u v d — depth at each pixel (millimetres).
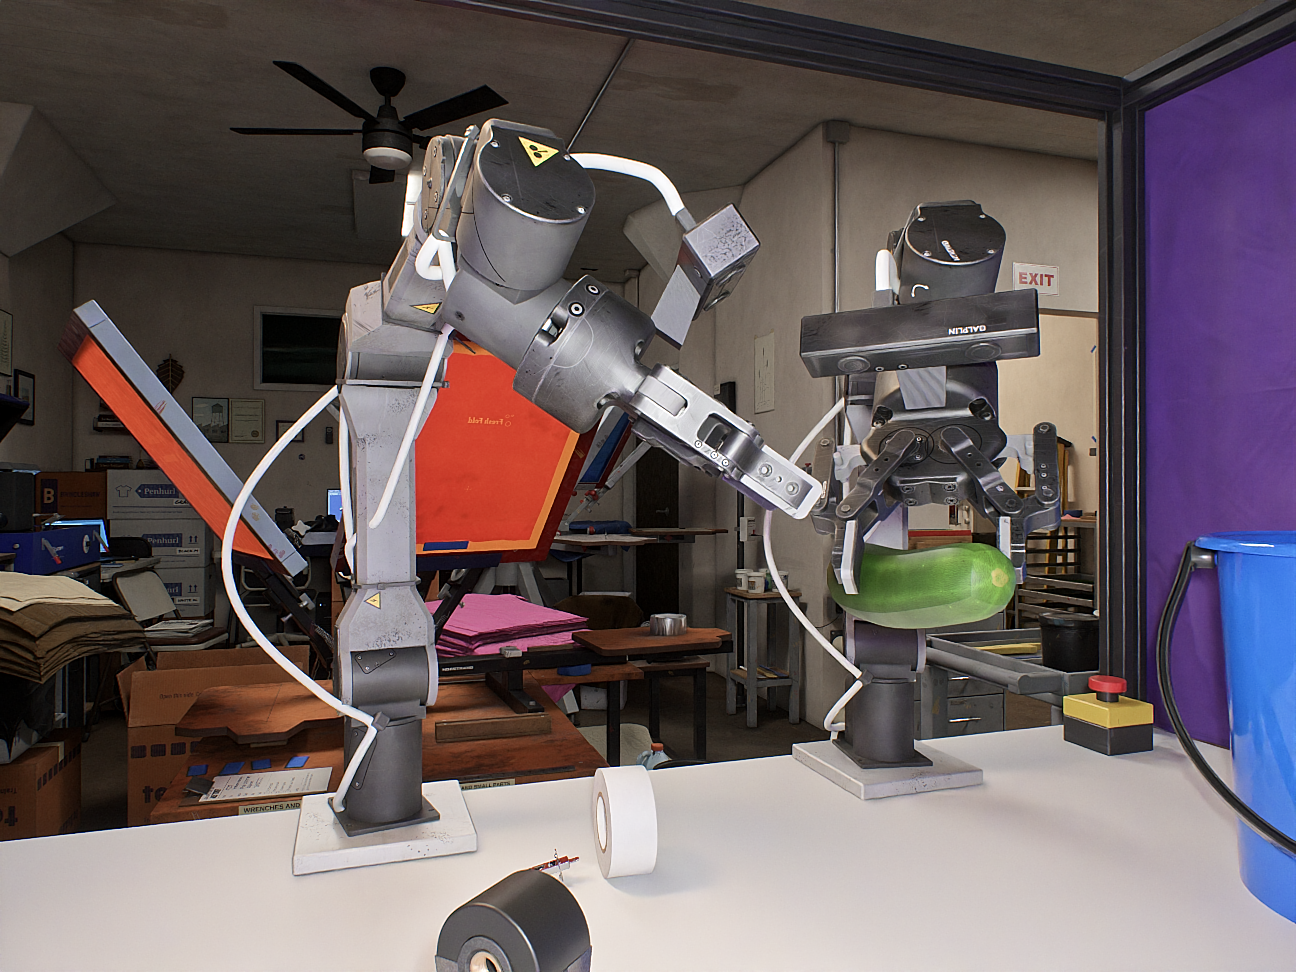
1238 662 655
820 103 4080
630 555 7622
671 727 4315
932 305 469
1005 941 588
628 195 5362
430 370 702
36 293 5671
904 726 914
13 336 5309
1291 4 920
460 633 2935
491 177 401
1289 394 958
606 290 463
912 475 505
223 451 6672
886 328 475
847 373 504
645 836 658
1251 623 635
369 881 677
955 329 459
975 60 1042
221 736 1994
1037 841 754
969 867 702
